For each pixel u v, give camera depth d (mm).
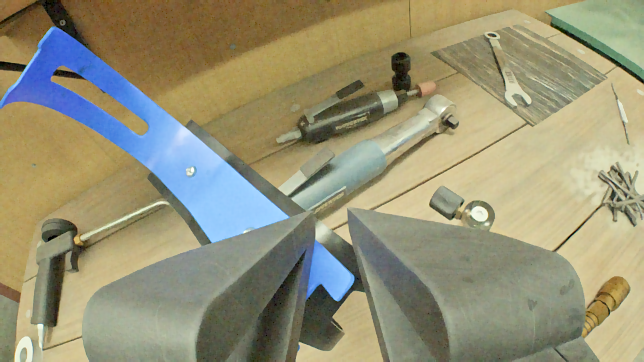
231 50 388
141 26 307
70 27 256
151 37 324
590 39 431
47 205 403
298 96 438
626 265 181
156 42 332
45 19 233
